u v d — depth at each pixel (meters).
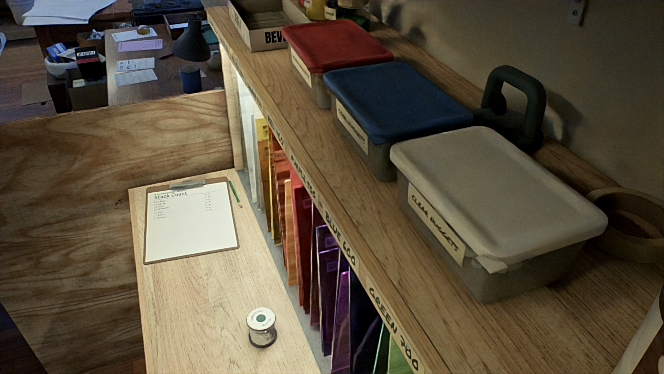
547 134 0.751
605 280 0.492
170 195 1.379
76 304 1.640
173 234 1.248
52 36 3.456
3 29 4.604
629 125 0.616
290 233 1.008
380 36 1.054
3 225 1.357
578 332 0.441
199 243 1.222
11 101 3.685
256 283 1.123
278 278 1.136
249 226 1.282
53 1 3.611
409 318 0.452
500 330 0.442
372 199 0.595
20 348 1.955
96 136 1.293
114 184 1.404
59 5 3.532
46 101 3.688
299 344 0.992
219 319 1.041
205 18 2.842
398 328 0.453
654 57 0.567
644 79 0.584
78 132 1.268
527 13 0.737
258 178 1.260
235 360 0.961
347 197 0.598
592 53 0.645
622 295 0.476
